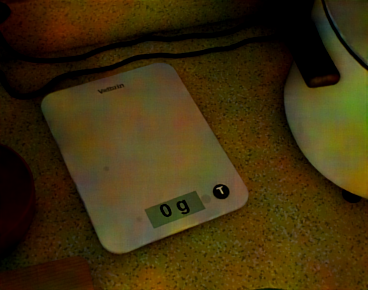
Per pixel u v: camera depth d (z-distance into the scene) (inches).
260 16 34.61
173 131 28.68
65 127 28.22
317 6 25.40
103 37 31.95
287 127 30.37
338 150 26.36
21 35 30.01
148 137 28.35
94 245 25.85
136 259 25.68
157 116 29.08
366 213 28.02
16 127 28.82
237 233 26.81
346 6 24.01
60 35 30.84
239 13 34.04
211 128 29.88
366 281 26.14
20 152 28.07
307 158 28.66
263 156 29.25
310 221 27.50
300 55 24.45
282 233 27.03
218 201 26.80
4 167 25.78
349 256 26.72
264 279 25.73
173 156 27.89
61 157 28.13
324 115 26.06
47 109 28.69
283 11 35.01
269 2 34.17
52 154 28.18
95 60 31.61
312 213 27.74
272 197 28.01
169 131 28.66
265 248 26.54
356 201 28.17
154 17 32.05
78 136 28.01
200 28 33.64
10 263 25.08
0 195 26.00
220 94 31.15
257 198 27.90
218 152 28.26
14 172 25.64
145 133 28.46
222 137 29.64
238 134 29.84
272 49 33.26
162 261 25.74
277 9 34.86
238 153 29.20
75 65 31.29
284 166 29.04
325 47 24.73
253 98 31.21
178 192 26.86
